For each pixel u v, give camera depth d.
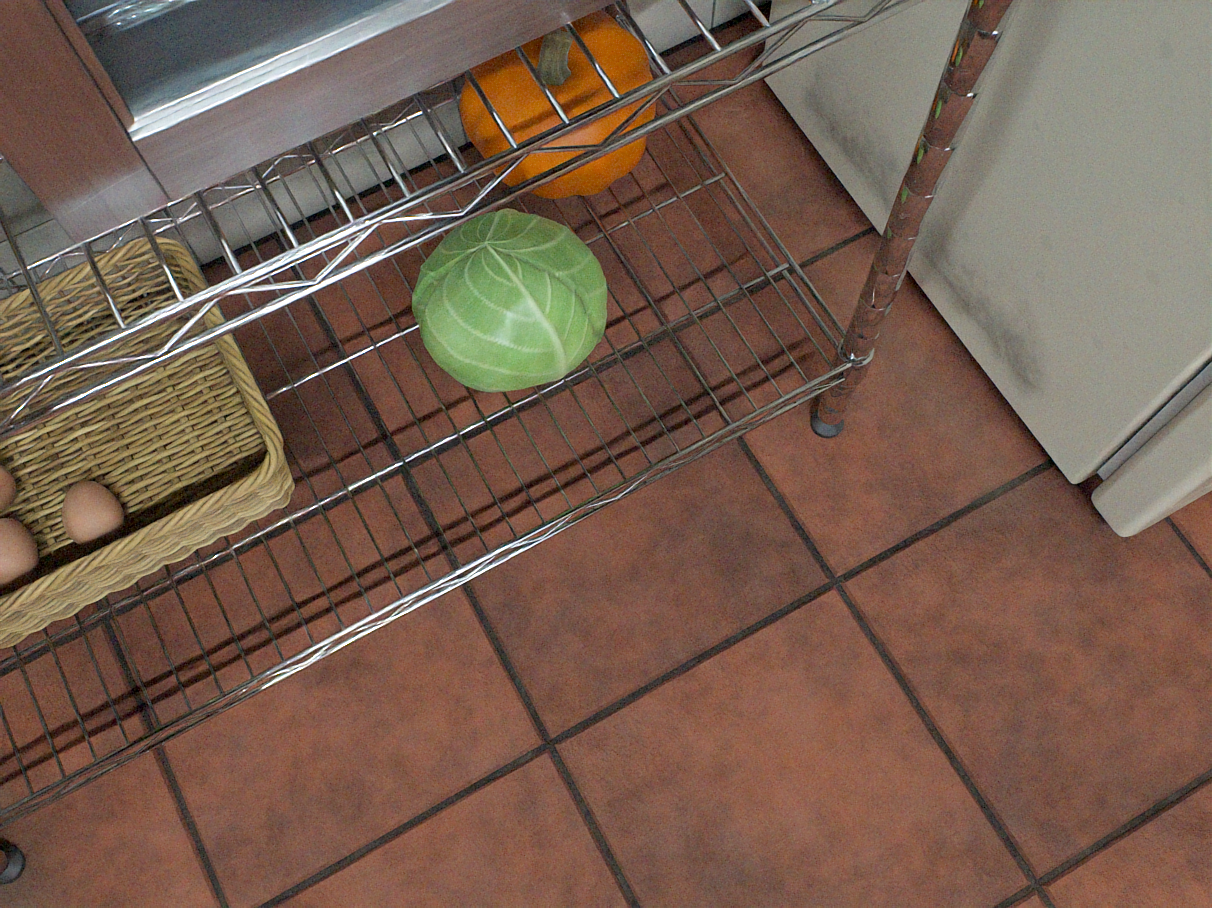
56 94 0.397
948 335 1.172
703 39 1.311
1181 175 0.761
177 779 1.026
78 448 0.958
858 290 1.192
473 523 0.937
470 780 1.021
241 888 0.991
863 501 1.110
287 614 1.076
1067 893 0.983
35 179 0.423
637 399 1.151
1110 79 0.777
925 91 0.978
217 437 0.962
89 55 0.396
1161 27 0.716
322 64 0.447
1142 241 0.826
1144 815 1.009
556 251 0.885
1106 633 1.061
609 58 0.968
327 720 1.041
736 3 1.294
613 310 1.187
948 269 1.083
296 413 1.149
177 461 0.952
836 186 1.237
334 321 1.186
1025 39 0.835
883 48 1.005
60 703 1.050
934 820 1.005
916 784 1.016
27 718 1.046
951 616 1.068
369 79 0.466
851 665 1.053
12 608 0.820
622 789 1.016
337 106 0.470
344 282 1.202
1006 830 1.003
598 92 0.958
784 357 1.166
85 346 0.465
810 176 1.242
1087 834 0.999
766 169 1.246
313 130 0.474
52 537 0.930
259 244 1.225
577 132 0.955
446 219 0.516
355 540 1.101
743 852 0.997
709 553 1.093
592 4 0.496
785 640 1.062
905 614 1.069
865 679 1.049
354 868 0.997
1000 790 1.013
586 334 0.902
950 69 0.659
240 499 0.863
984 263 1.023
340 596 1.082
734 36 1.310
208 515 0.864
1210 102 0.710
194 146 0.449
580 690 1.048
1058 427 1.044
